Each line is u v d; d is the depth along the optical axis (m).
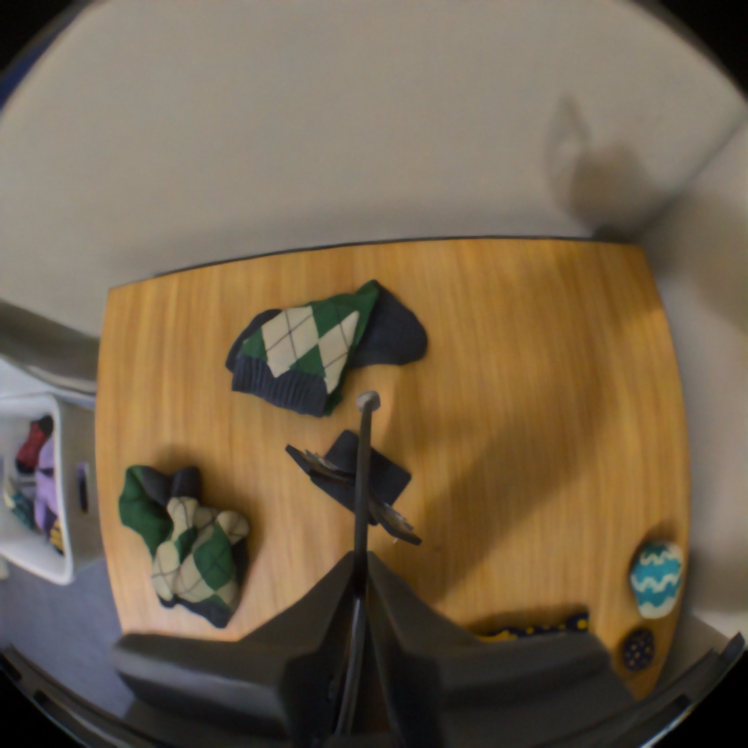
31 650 0.754
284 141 0.203
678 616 0.220
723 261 0.196
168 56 0.115
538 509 0.247
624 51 0.105
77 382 0.800
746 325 0.179
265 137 0.196
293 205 0.275
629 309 0.280
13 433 0.547
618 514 0.241
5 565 0.854
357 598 0.099
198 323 0.288
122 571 0.241
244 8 0.099
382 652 0.071
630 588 0.224
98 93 0.119
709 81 0.082
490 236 0.345
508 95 0.167
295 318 0.243
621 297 0.283
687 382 0.270
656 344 0.272
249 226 0.295
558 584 0.232
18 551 0.412
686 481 0.242
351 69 0.151
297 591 0.239
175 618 0.232
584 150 0.208
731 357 0.203
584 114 0.171
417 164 0.237
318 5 0.106
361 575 0.098
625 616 0.217
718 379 0.223
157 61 0.116
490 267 0.291
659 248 0.287
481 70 0.150
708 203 0.195
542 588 0.232
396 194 0.273
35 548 0.462
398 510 0.251
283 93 0.163
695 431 0.257
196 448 0.265
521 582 0.234
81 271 0.302
